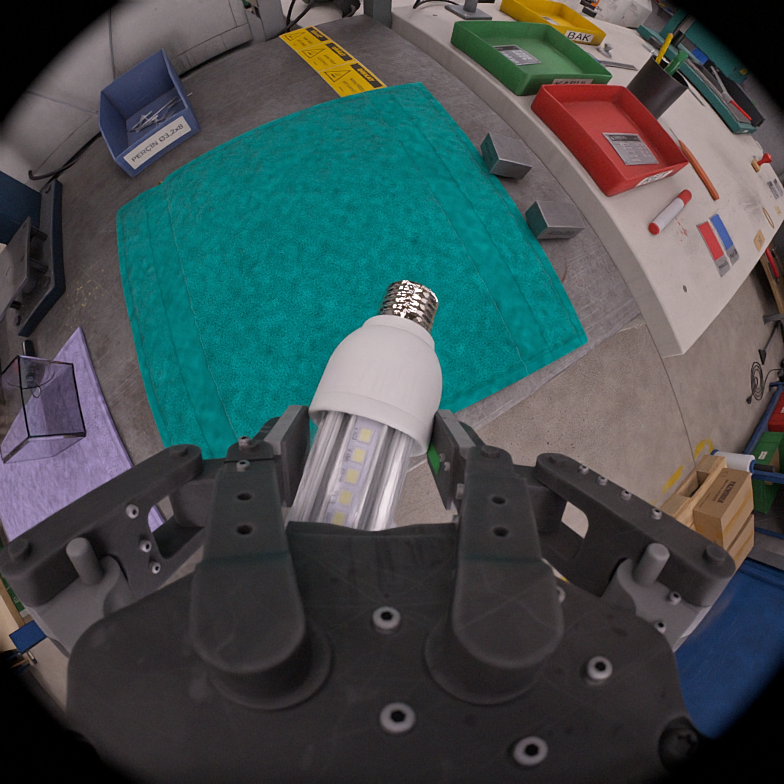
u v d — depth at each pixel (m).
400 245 0.246
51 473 0.214
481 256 0.250
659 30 0.768
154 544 0.052
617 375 1.154
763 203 0.313
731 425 1.203
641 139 0.277
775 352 1.279
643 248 0.268
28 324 0.207
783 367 1.286
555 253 0.260
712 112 0.324
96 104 0.205
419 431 0.106
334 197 0.245
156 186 0.235
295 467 0.097
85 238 0.232
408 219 0.248
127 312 0.234
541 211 0.228
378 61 0.262
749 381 1.232
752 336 1.253
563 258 0.260
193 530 0.068
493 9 0.287
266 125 0.246
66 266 0.229
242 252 0.239
